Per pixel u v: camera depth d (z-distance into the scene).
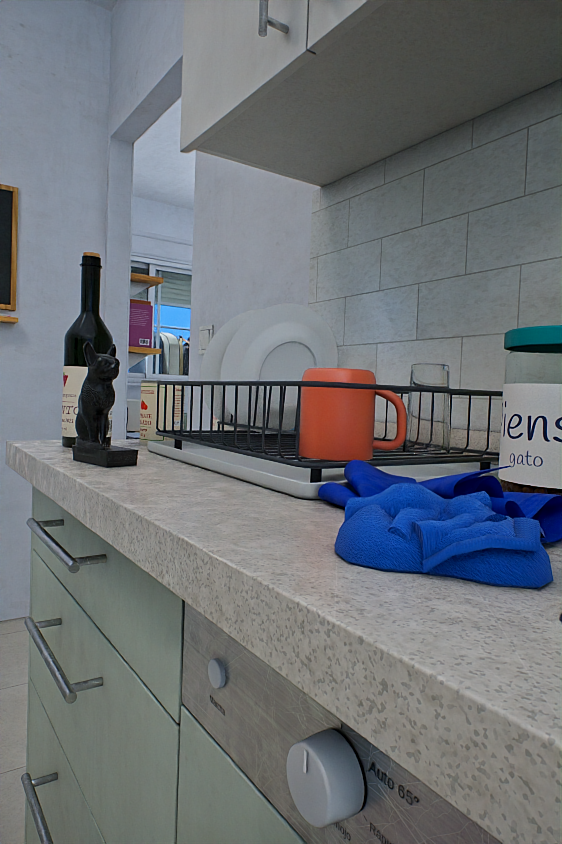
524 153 0.849
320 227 1.256
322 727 0.312
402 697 0.209
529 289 0.840
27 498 2.457
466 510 0.330
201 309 1.760
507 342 0.526
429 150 1.000
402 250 1.052
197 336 1.781
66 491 0.620
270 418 0.865
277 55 0.797
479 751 0.182
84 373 0.876
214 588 0.332
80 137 2.498
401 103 0.889
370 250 1.123
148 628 0.526
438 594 0.280
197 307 1.783
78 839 0.714
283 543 0.365
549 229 0.815
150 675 0.521
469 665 0.205
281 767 0.345
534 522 0.308
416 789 0.256
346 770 0.281
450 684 0.192
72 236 2.502
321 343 0.864
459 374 0.942
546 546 0.383
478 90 0.843
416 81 0.826
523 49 0.742
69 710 0.756
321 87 0.852
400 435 0.610
